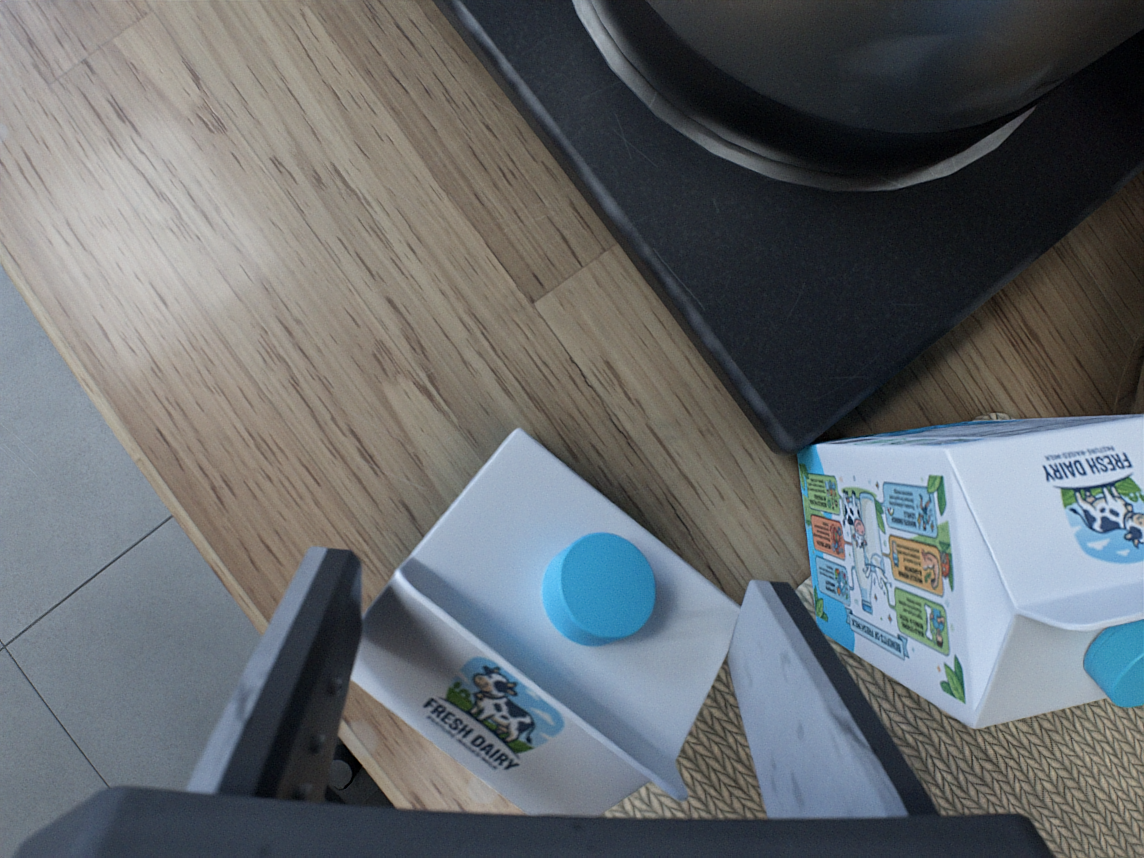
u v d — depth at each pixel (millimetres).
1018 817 68
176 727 1084
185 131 219
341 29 223
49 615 1075
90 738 1074
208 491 217
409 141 223
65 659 1075
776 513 228
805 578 228
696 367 228
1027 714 141
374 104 223
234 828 57
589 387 225
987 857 64
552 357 225
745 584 227
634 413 226
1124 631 126
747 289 207
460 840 60
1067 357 236
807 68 160
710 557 227
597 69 206
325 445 219
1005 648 129
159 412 216
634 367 226
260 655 93
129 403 216
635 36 190
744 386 207
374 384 221
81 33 217
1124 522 132
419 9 225
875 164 199
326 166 221
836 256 209
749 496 228
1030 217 214
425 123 224
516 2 204
